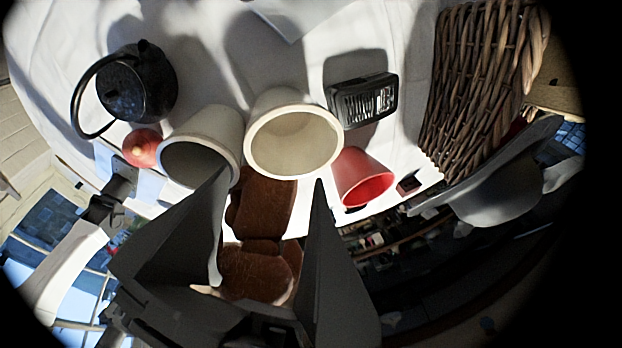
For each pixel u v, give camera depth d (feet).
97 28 0.256
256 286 0.323
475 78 0.295
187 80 0.520
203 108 0.545
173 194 1.043
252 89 0.586
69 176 1.358
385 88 0.489
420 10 0.333
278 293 0.328
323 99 0.643
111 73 0.273
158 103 0.421
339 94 0.507
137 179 0.805
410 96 0.641
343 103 0.530
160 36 0.378
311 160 0.515
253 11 0.368
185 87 0.537
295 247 0.636
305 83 0.588
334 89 0.524
